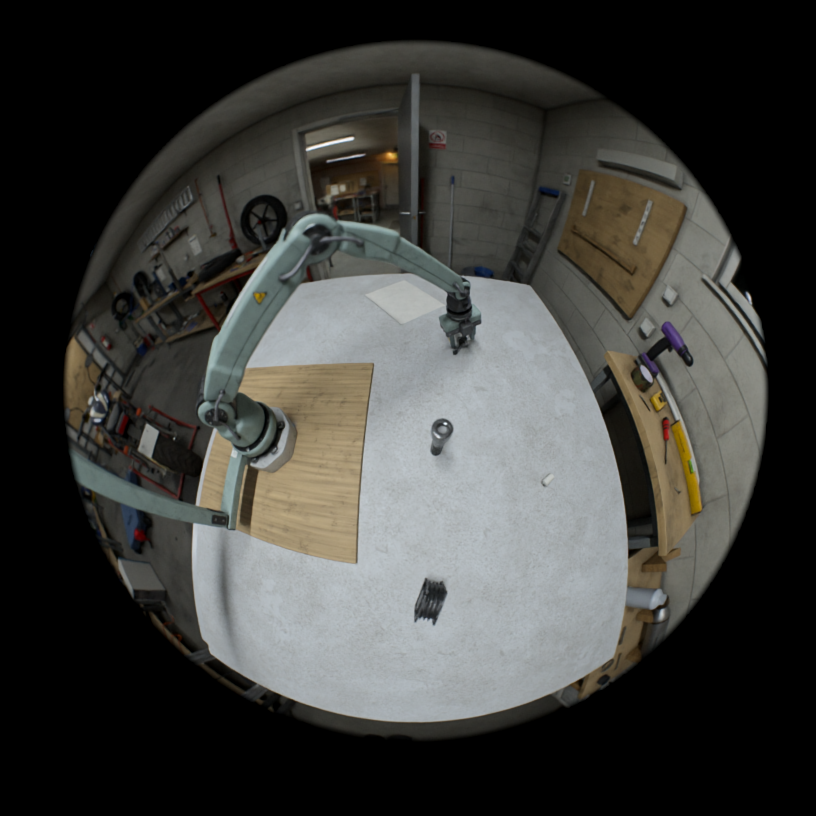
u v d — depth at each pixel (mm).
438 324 731
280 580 283
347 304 809
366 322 737
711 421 225
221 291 1905
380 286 887
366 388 562
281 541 332
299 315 784
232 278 1332
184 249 1222
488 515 398
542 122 514
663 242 305
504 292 889
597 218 673
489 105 505
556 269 1338
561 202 944
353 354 650
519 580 301
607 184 442
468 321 534
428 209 1594
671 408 431
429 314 763
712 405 226
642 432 417
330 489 414
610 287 785
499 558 339
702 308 226
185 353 1841
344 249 231
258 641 147
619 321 804
